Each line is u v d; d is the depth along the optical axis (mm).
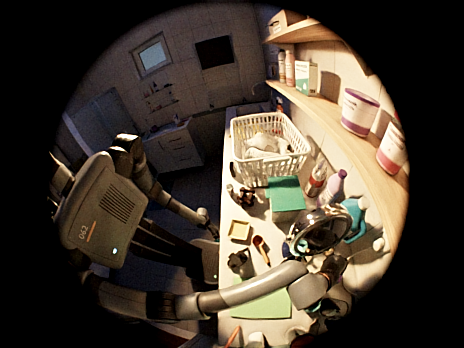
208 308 191
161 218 1745
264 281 213
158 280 1151
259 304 327
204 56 1042
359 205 240
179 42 910
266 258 434
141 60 1035
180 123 1599
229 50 993
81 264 122
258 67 1215
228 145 969
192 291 1049
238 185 711
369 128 184
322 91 435
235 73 1297
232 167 696
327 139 525
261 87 1430
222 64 1132
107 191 238
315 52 327
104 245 207
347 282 266
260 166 538
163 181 2262
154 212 1842
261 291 198
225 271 447
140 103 1500
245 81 1379
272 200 455
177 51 1007
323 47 257
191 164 2073
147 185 499
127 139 314
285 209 421
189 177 2168
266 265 430
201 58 1061
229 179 752
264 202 613
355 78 203
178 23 683
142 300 173
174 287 1089
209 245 1145
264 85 1404
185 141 1726
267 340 214
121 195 282
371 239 240
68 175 150
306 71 353
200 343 506
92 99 833
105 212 228
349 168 390
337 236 237
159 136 1617
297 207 414
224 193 697
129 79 1155
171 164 2066
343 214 196
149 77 1218
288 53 419
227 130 1125
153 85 1266
